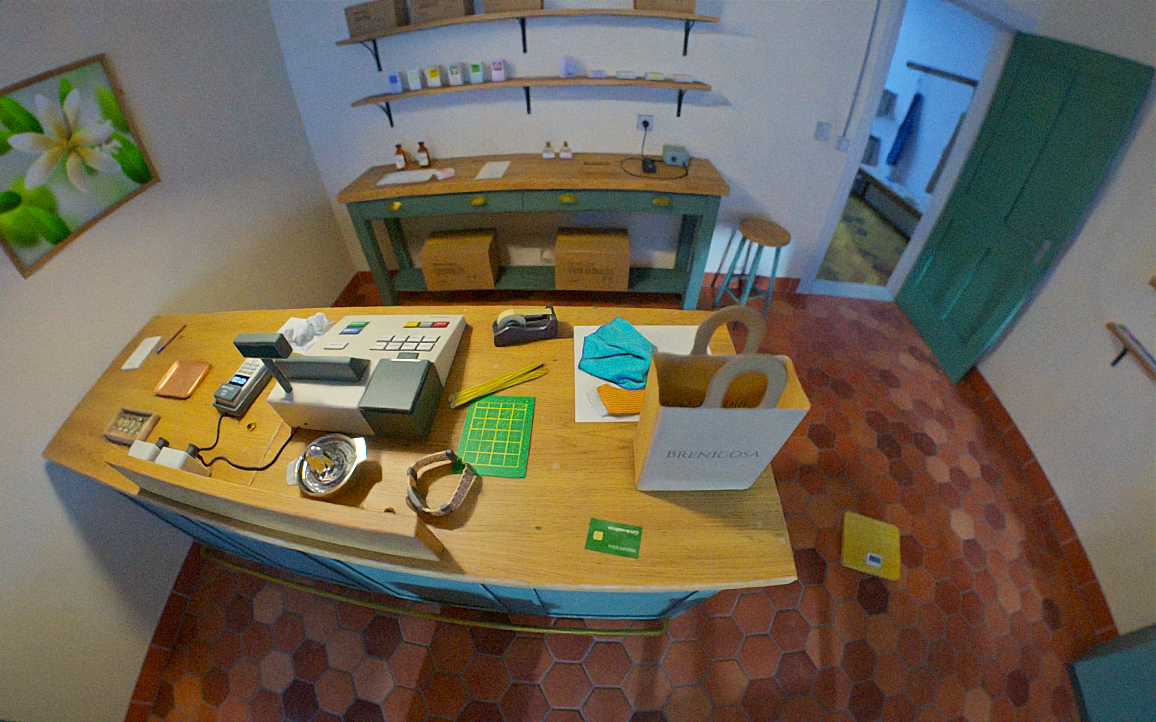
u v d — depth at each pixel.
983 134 1.438
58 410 0.708
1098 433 0.958
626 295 2.515
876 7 1.180
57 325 0.703
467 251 2.085
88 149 0.707
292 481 0.588
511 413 0.744
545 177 1.694
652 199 1.744
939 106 2.539
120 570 0.857
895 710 0.846
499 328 0.866
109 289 0.890
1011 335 1.539
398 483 0.642
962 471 1.469
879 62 1.376
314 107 1.764
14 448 0.548
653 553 0.552
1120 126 0.627
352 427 0.688
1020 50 1.013
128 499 0.948
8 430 0.534
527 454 0.680
